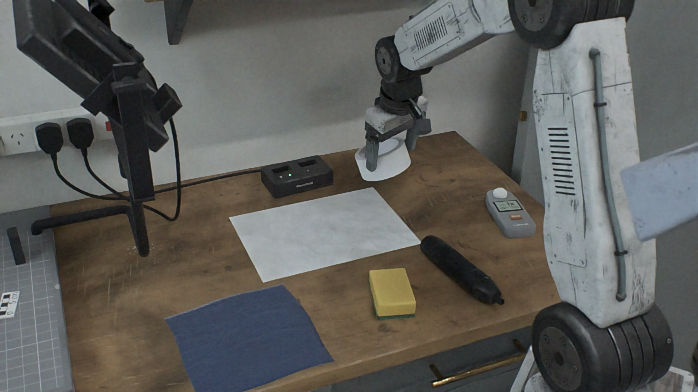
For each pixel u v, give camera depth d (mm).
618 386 884
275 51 1453
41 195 1410
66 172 1407
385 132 1312
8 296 1135
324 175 1472
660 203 524
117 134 1150
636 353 879
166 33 1352
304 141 1580
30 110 1324
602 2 811
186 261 1273
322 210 1416
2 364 1017
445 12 1049
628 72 841
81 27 926
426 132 1263
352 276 1245
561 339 901
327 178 1479
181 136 1463
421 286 1225
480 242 1336
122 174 1112
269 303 1181
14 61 1273
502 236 1353
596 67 815
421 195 1470
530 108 1535
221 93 1452
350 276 1245
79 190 1382
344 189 1485
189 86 1419
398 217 1400
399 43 1197
